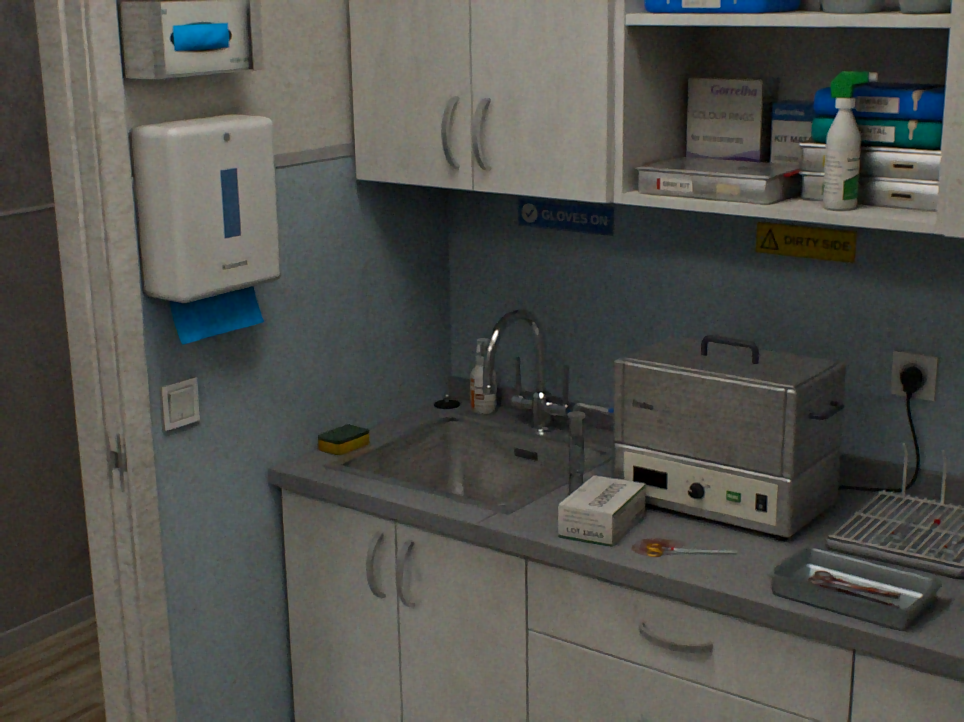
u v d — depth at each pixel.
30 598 3.943
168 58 2.307
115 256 2.350
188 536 2.596
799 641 2.120
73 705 3.629
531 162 2.531
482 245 3.051
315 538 2.731
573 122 2.457
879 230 2.499
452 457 3.023
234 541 2.697
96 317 2.400
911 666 2.016
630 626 2.309
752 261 2.665
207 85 2.474
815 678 2.118
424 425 2.975
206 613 2.665
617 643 2.334
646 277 2.816
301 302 2.748
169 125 2.335
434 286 3.088
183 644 2.628
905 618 2.016
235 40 2.420
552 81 2.464
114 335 2.391
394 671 2.681
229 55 2.414
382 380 2.990
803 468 2.327
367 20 2.687
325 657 2.794
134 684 2.585
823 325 2.606
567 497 2.393
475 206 3.038
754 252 2.658
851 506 2.495
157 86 2.384
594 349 2.934
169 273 2.361
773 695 2.170
